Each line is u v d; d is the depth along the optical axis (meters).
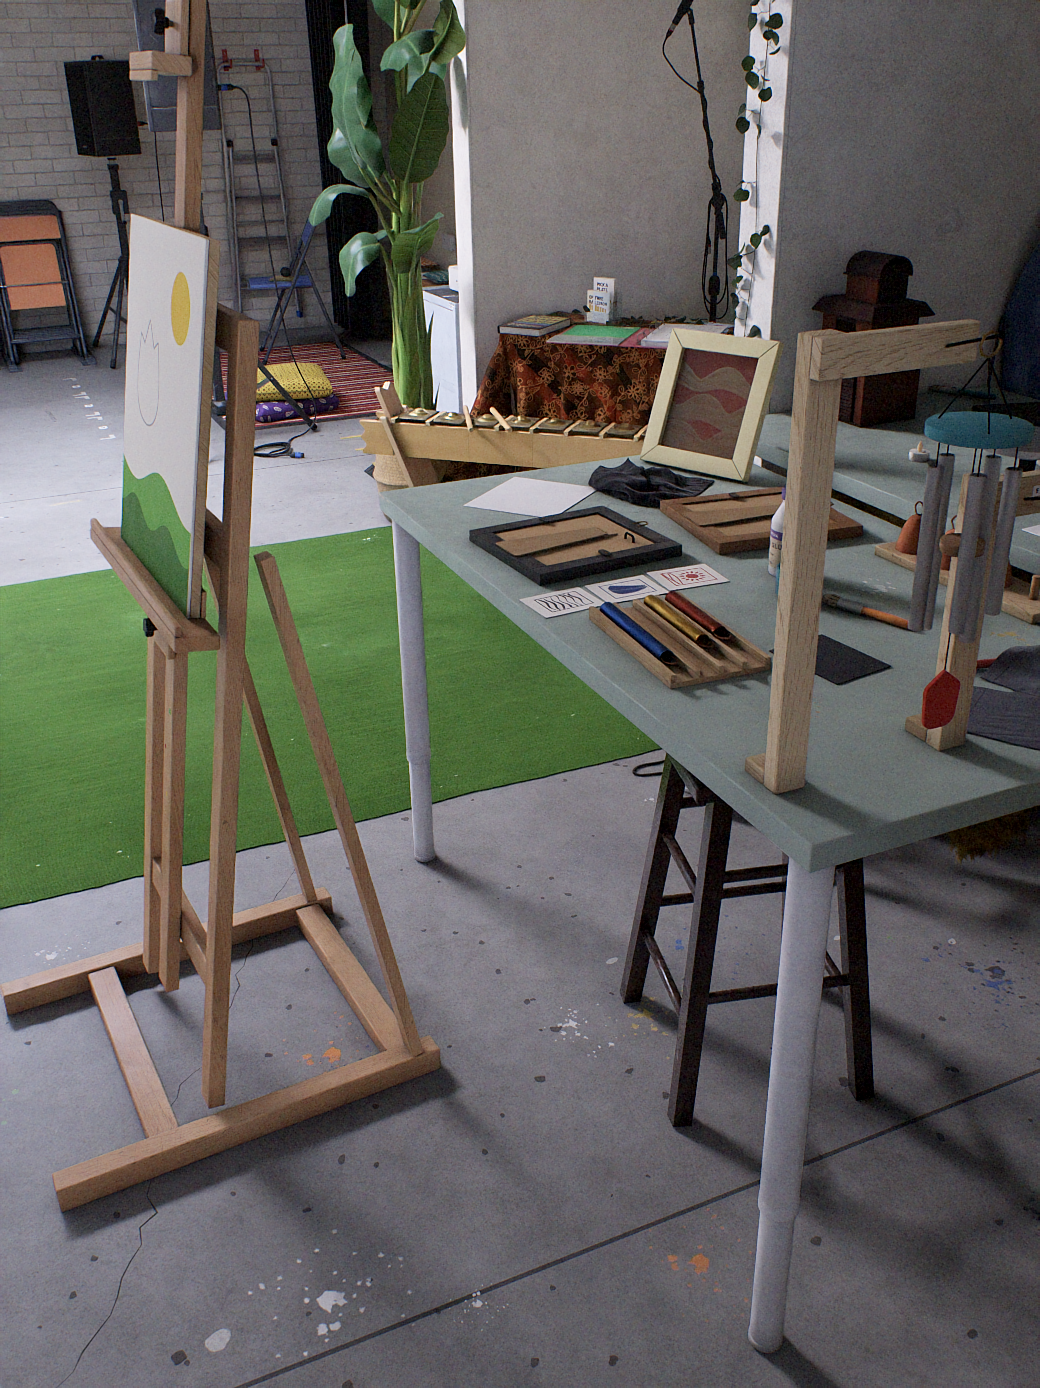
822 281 2.752
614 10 4.506
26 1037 2.310
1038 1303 1.782
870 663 1.728
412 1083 2.189
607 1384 1.683
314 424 6.165
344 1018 2.343
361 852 2.001
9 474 5.605
